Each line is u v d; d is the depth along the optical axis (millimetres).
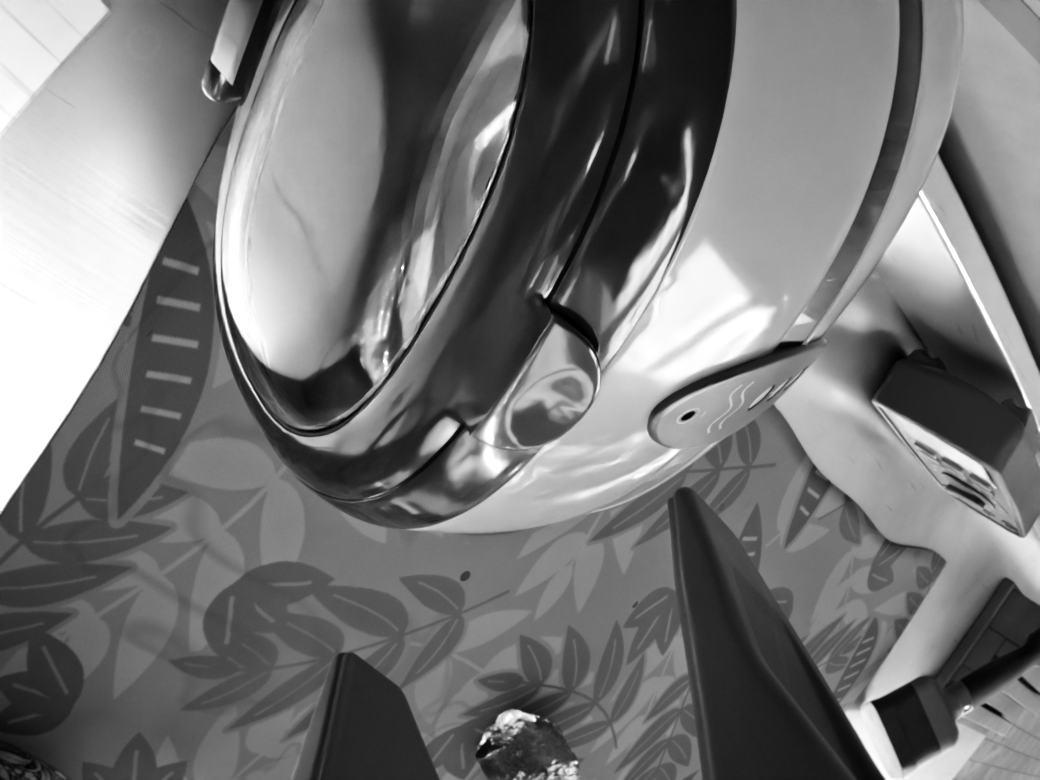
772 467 508
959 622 770
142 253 295
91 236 284
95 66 268
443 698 436
